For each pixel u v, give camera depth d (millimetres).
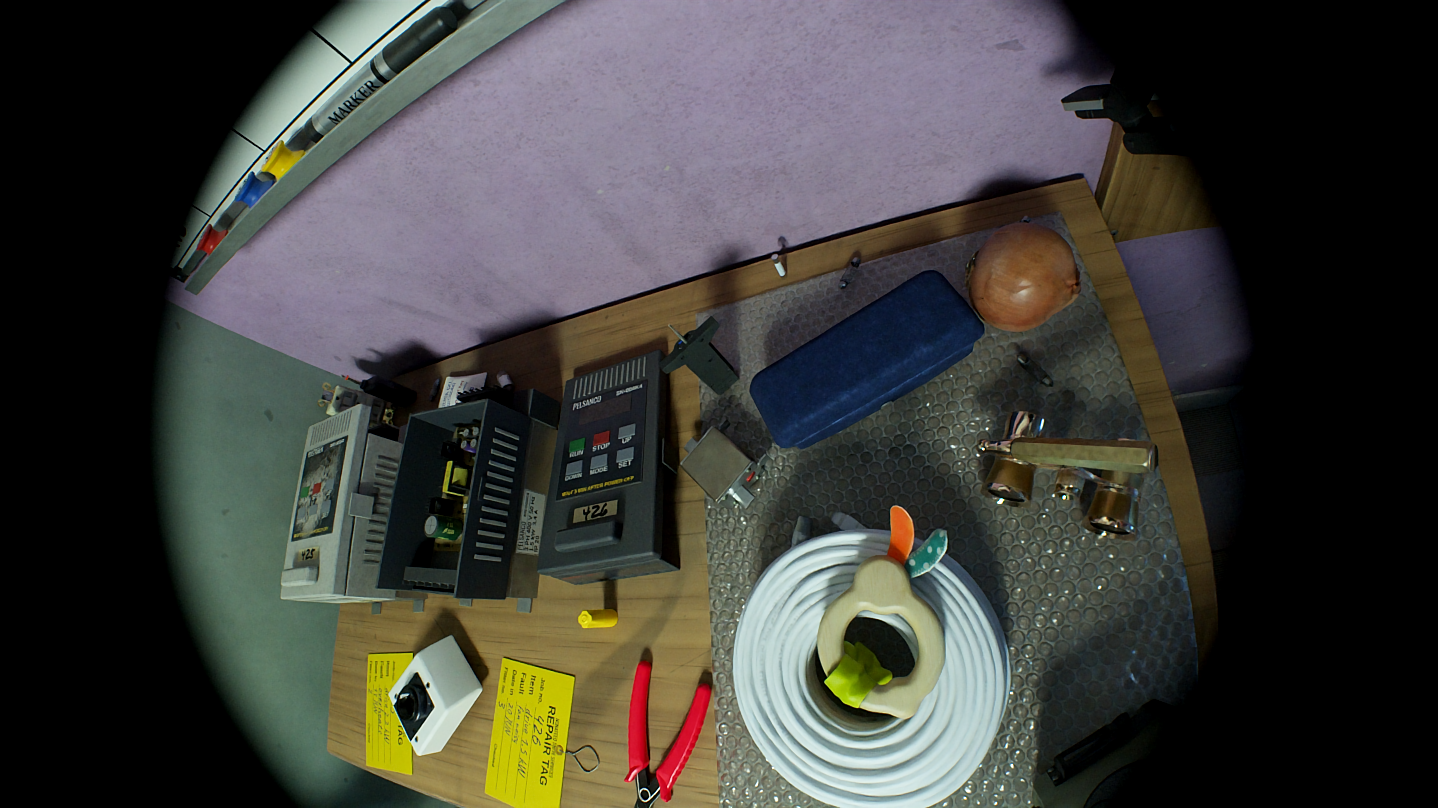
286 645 576
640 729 373
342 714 538
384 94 231
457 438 498
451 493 460
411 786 461
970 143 357
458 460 481
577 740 402
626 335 520
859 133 353
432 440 502
